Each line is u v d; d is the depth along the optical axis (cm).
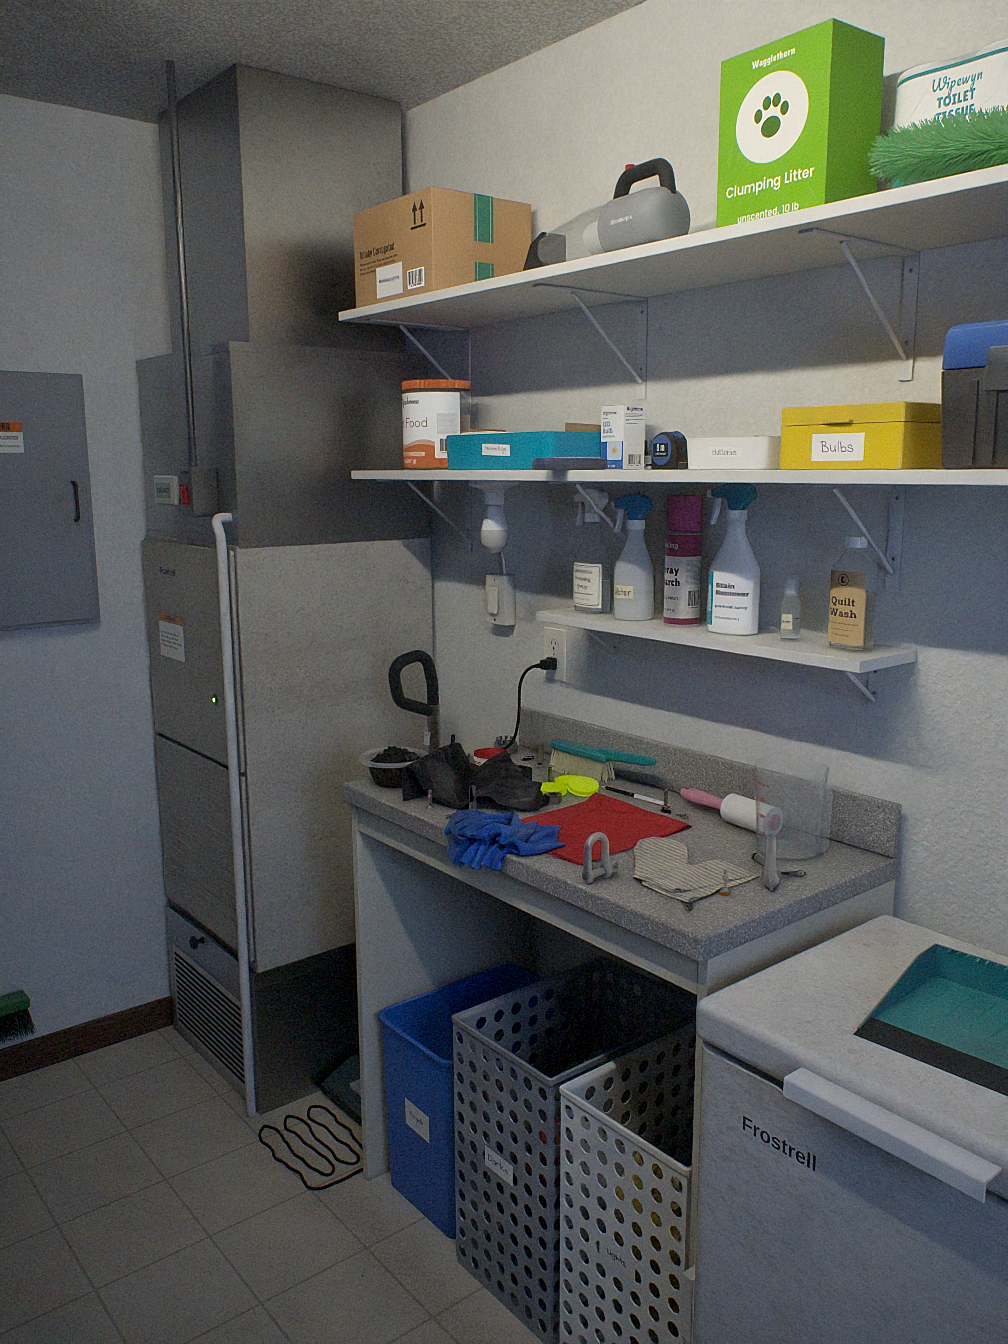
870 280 168.7
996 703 161.0
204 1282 205.3
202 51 219.0
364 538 253.8
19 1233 218.7
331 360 242.1
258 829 247.2
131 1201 228.1
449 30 209.1
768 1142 132.5
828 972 146.1
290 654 246.0
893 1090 118.5
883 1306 122.1
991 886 165.0
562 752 224.4
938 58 156.2
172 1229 219.7
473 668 262.3
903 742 173.8
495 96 231.4
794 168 152.8
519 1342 190.9
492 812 198.7
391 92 243.5
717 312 192.4
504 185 232.6
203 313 250.6
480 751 230.2
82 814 277.6
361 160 245.3
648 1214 164.4
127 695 280.6
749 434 190.2
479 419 248.9
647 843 180.4
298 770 251.6
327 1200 228.1
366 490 252.5
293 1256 212.0
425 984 236.6
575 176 215.7
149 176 265.8
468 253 214.8
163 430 259.4
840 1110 118.8
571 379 223.6
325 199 241.1
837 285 173.2
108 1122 255.8
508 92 228.1
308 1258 211.4
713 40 186.1
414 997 232.7
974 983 140.5
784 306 181.4
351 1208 225.6
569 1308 186.6
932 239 153.1
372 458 252.3
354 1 195.9
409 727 269.9
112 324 265.2
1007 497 156.0
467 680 264.8
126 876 287.3
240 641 238.1
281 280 237.3
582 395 221.6
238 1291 203.0
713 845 180.8
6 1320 196.4
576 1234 179.2
